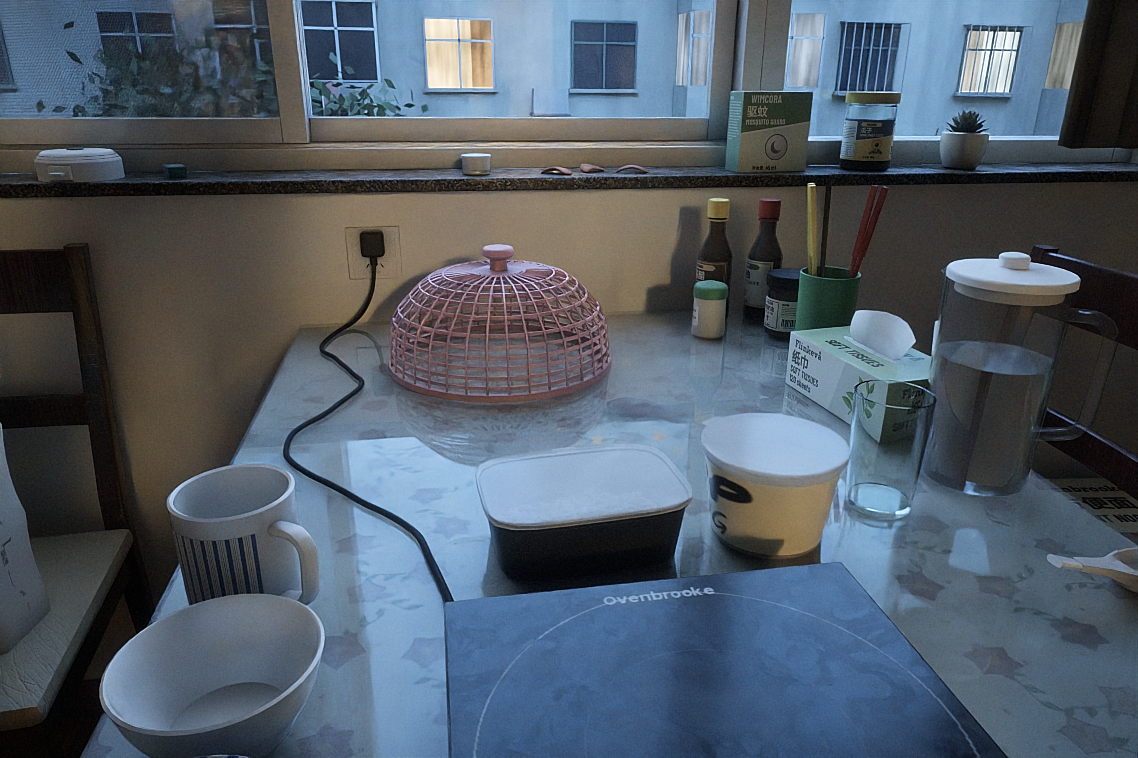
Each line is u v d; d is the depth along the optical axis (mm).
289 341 1296
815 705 431
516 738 408
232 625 492
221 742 400
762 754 400
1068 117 1277
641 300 1382
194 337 1267
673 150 1411
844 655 469
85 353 1181
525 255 1317
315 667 438
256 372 1304
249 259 1240
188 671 477
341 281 1278
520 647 473
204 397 1303
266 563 535
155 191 1155
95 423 1199
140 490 1339
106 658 1437
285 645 489
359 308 1298
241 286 1252
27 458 1286
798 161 1361
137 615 1315
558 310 973
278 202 1219
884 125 1348
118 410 1285
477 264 1079
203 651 485
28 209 1160
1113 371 1622
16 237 1170
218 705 473
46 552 1174
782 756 398
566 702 432
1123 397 1651
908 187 1399
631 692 439
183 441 1323
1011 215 1455
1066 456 1679
